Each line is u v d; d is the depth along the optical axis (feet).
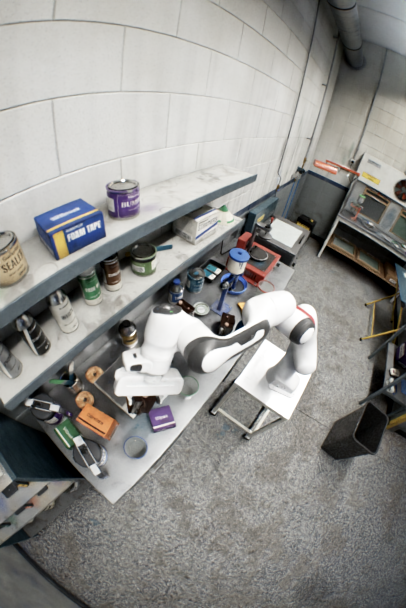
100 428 2.506
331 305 9.270
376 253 10.901
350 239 11.599
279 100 4.163
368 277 11.257
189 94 2.325
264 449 5.196
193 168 3.319
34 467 1.883
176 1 1.178
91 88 1.429
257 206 6.437
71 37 0.940
